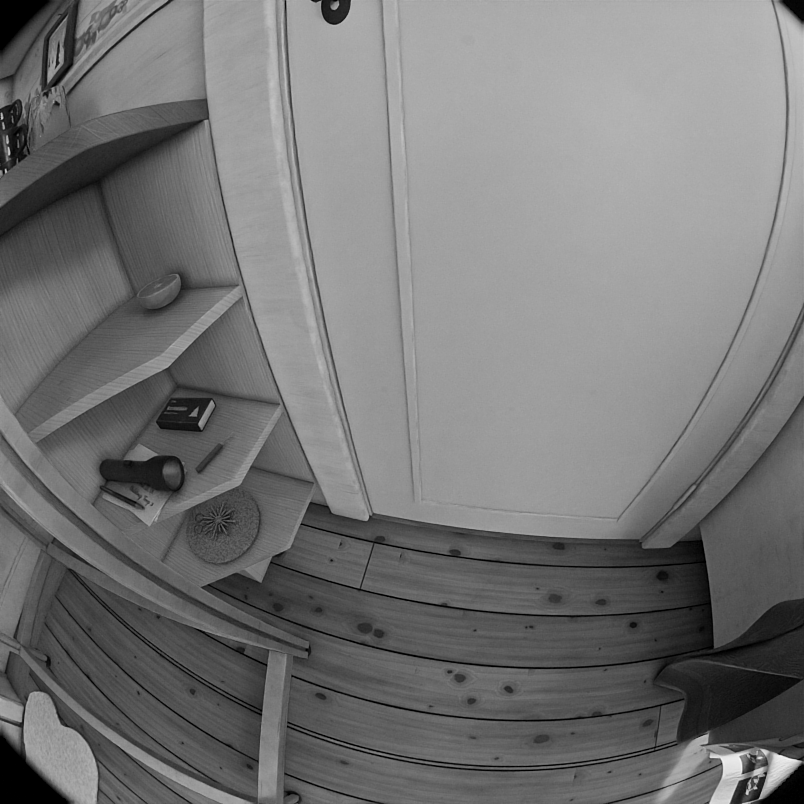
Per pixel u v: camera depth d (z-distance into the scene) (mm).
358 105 263
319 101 262
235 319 452
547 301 377
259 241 370
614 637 541
